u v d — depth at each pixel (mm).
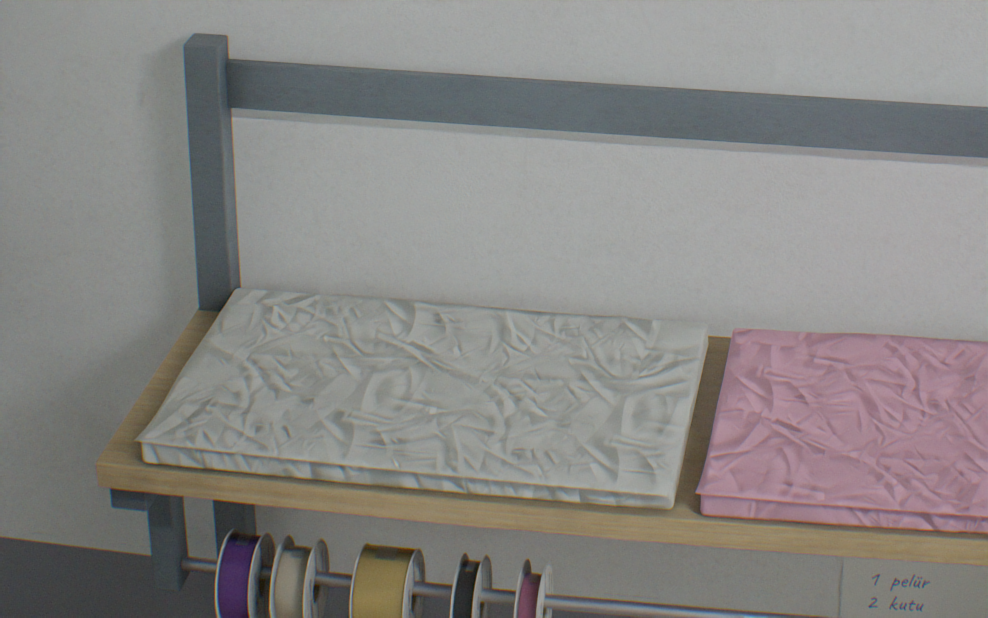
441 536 2072
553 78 1913
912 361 1869
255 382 1818
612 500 1697
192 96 1915
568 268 1968
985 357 1876
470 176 1952
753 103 1872
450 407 1789
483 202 1958
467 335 1901
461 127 1938
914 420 1779
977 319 1934
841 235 1925
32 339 2063
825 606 2044
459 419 1772
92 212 2012
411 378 1831
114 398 2071
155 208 2002
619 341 1894
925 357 1876
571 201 1947
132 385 2064
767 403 1803
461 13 1905
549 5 1893
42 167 2004
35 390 2080
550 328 1915
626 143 1924
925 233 1915
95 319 2047
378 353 1869
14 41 1968
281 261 2002
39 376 2075
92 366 2063
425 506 1710
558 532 1702
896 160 1898
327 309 1939
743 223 1933
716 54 1888
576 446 1737
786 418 1781
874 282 1935
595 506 1700
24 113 1989
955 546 1663
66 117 1985
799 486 1687
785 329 1960
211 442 1728
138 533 2116
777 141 1880
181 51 1950
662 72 1899
